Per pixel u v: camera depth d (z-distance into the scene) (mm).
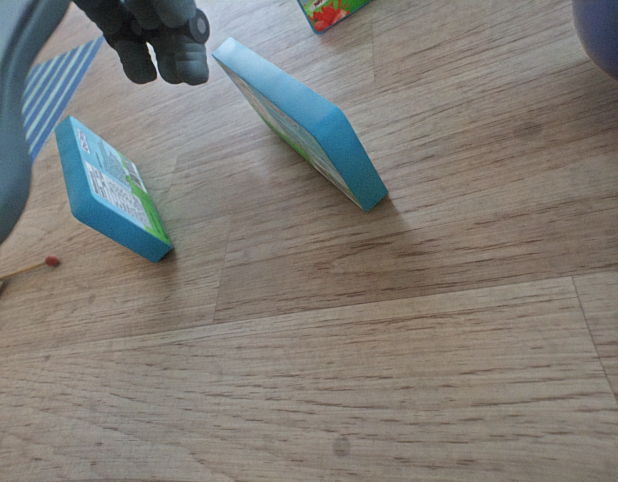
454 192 237
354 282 239
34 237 457
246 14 480
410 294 220
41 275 410
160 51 157
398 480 181
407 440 187
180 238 335
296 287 257
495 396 179
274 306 258
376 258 240
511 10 285
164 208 367
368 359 213
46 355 343
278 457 211
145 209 344
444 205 236
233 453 223
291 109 216
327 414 209
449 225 229
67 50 749
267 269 275
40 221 469
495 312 196
